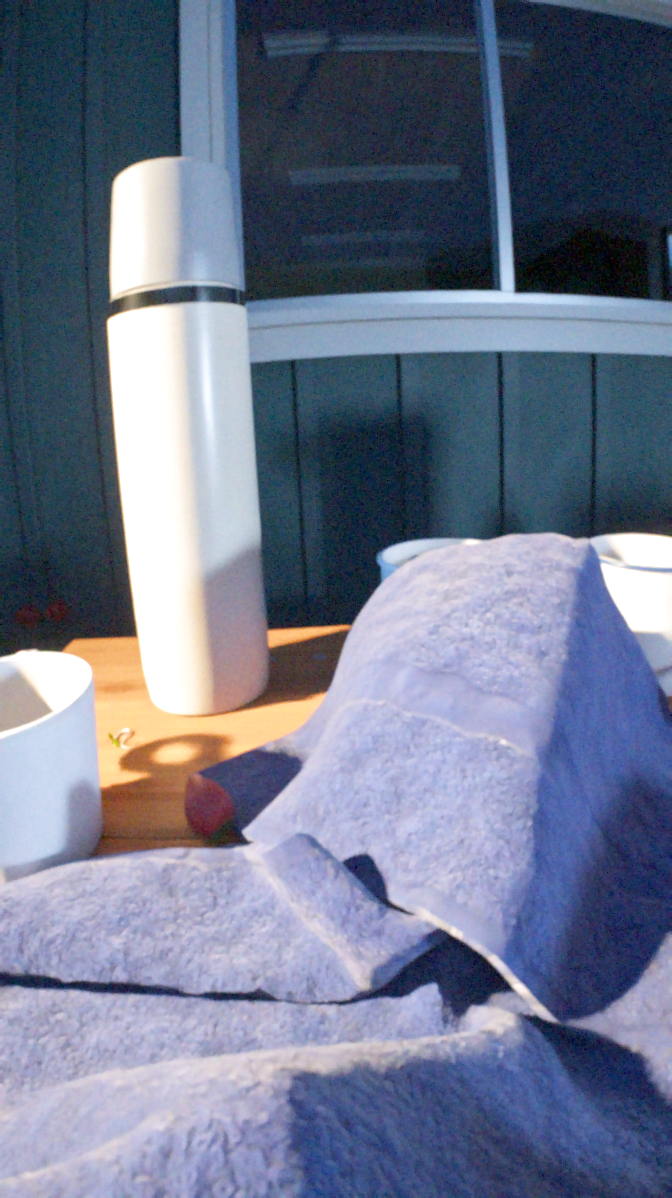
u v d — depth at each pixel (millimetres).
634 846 210
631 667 272
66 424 1366
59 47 1144
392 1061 108
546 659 215
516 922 154
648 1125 115
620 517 1441
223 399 343
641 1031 143
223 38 1164
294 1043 159
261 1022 166
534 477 1416
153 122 1206
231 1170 68
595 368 1341
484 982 174
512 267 1305
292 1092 82
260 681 396
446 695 211
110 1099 97
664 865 205
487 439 1394
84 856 243
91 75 1153
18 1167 92
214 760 327
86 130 1186
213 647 365
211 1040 159
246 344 362
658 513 1440
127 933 186
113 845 256
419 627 236
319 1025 165
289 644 487
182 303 318
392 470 1408
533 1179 92
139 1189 64
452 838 177
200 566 352
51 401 1352
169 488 340
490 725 198
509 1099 112
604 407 1360
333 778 214
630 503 1434
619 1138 112
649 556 405
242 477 363
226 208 333
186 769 318
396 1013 167
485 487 1420
